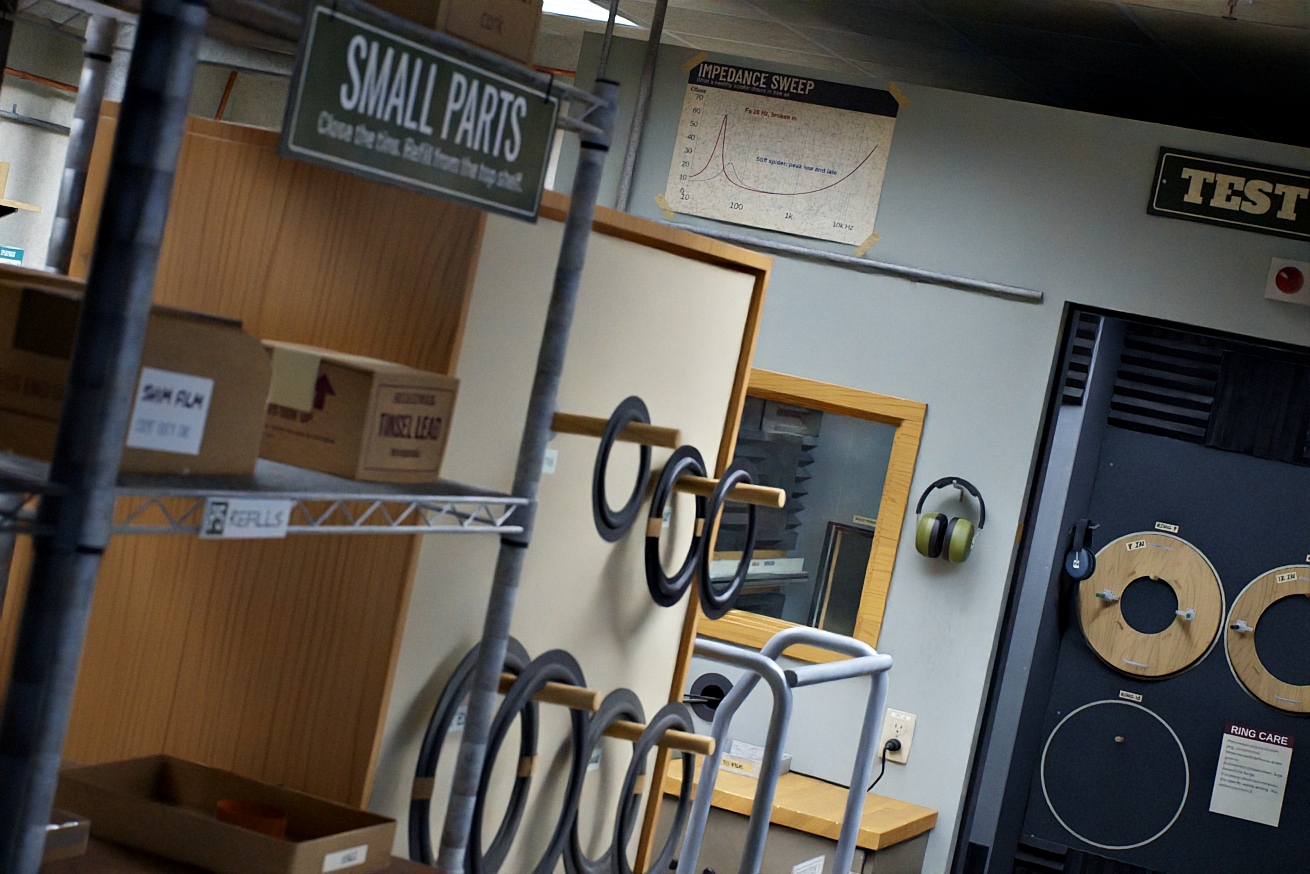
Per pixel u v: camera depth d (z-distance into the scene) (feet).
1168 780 26.764
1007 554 19.312
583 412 9.564
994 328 19.408
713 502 10.154
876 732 12.509
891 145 19.742
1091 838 27.025
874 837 17.974
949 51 24.009
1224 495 26.663
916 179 19.663
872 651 12.531
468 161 7.196
